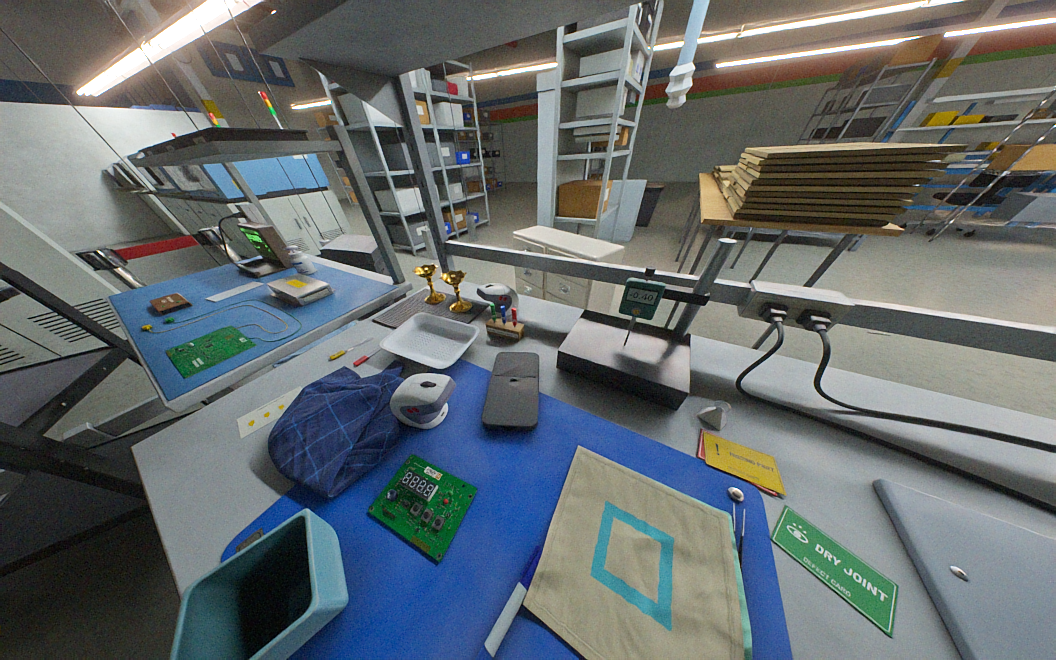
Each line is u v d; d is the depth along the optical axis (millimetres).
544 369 478
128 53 3585
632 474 314
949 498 280
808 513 276
